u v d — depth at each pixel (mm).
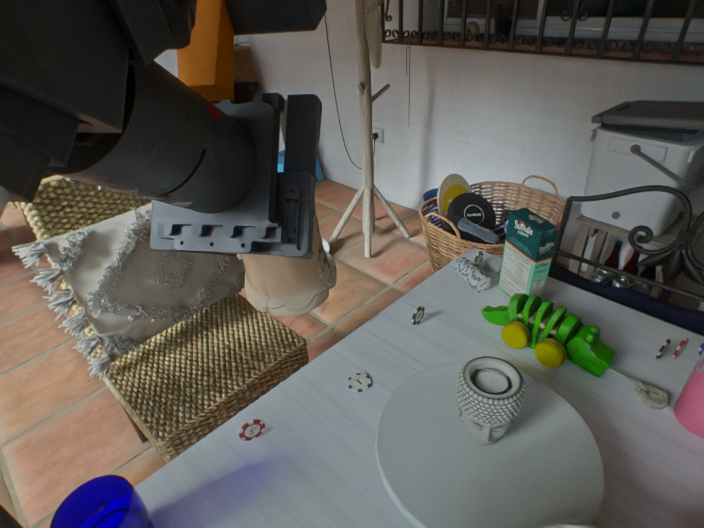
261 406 692
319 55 2942
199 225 256
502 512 479
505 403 484
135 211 1167
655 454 592
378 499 560
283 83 3337
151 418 1050
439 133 2539
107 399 1709
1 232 2972
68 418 1641
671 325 799
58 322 2124
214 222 254
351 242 2626
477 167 2459
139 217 1152
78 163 152
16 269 2558
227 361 1214
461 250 1731
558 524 380
